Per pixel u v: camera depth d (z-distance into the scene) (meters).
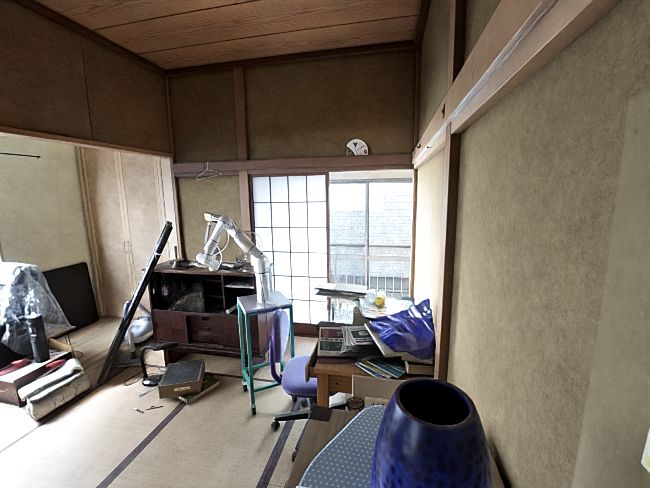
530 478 0.525
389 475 0.334
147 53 2.835
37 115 2.077
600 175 0.368
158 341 2.782
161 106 3.239
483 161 0.846
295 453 1.800
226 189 3.371
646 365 0.294
